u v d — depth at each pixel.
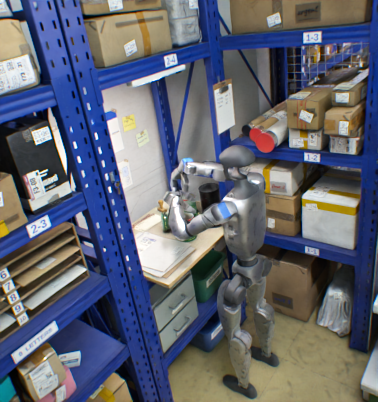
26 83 1.113
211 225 1.563
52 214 1.233
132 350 1.656
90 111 1.281
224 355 2.294
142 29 1.462
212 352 2.325
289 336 2.359
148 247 1.811
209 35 1.728
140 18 1.453
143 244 1.838
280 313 2.537
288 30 1.718
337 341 2.280
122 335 1.622
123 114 2.021
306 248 2.111
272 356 2.176
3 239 1.113
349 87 1.649
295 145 1.891
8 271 1.244
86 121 1.284
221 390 2.091
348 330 2.302
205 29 1.720
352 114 1.593
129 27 1.409
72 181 1.834
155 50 1.551
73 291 1.419
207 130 2.655
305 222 2.107
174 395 2.100
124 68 1.369
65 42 1.176
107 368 1.559
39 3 1.082
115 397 1.664
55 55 1.147
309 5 1.637
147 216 2.112
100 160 1.349
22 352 1.225
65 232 1.427
